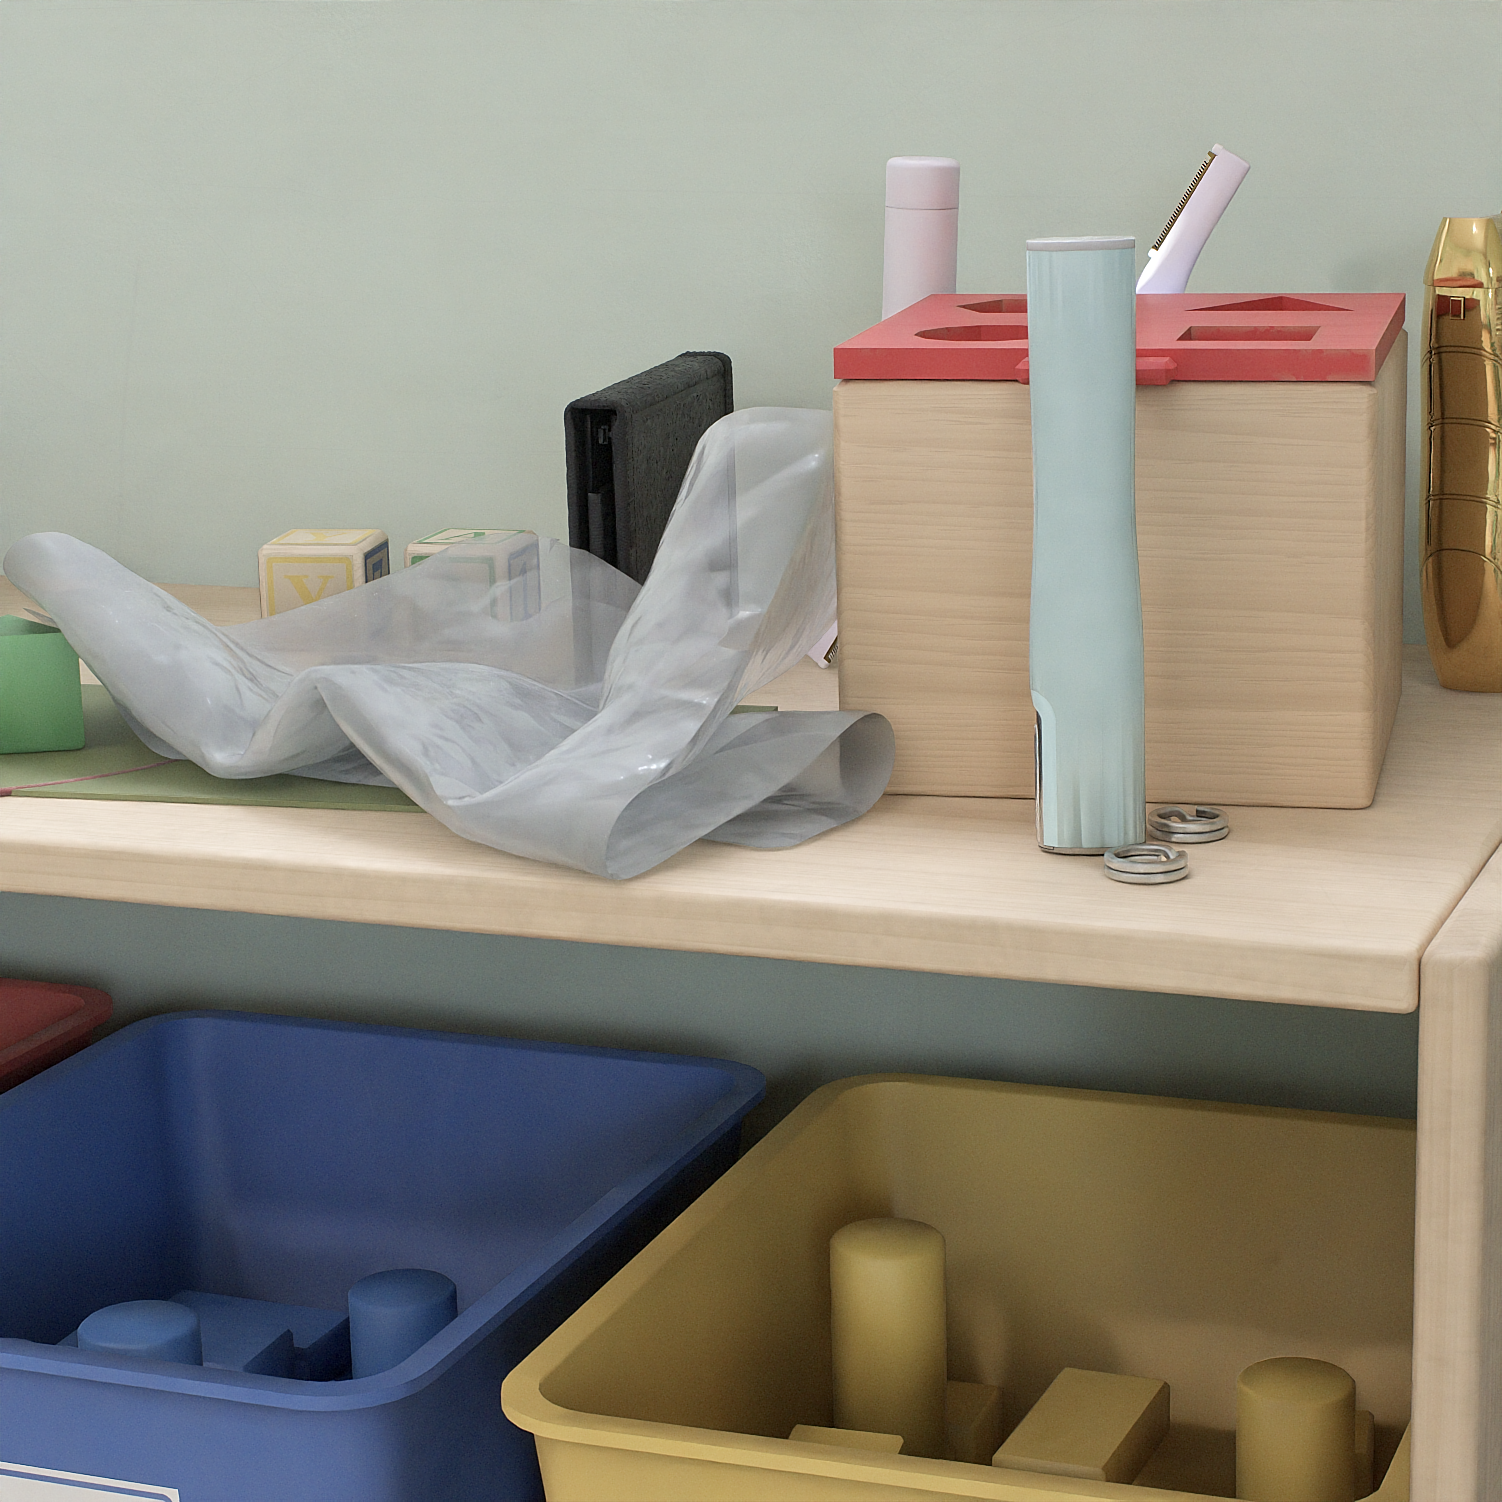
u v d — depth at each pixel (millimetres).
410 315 1227
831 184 1159
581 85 1184
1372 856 849
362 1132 1216
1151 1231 1120
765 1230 1066
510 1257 1201
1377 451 874
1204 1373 1120
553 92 1188
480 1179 1202
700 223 1179
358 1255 1223
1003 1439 1147
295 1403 908
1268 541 883
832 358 1172
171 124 1245
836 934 822
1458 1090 774
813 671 1081
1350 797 893
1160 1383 1070
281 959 1306
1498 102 1073
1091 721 848
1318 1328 1105
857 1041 1225
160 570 1288
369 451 1245
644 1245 1079
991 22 1126
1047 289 829
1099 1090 1131
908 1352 1043
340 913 871
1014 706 908
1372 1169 1092
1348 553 878
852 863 855
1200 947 789
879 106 1146
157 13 1237
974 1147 1138
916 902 819
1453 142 1081
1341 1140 1094
